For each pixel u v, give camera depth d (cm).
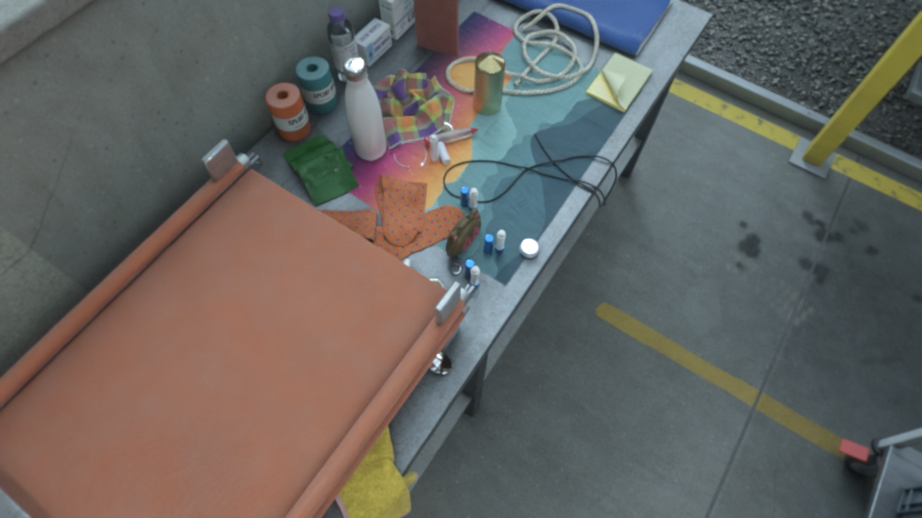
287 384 92.9
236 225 106.6
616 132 133.0
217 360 94.6
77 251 108.0
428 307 99.6
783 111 225.2
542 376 177.5
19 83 83.9
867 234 203.3
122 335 96.3
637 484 163.3
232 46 115.0
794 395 176.0
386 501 94.9
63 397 91.3
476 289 113.9
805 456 167.6
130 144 106.1
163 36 100.5
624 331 184.8
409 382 92.1
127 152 106.4
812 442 169.5
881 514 142.0
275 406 91.3
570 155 129.6
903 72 173.4
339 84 138.5
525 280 115.0
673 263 196.6
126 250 118.3
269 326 97.5
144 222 118.7
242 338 96.4
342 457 85.4
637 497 161.7
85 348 95.1
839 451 160.5
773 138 222.8
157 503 84.3
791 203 208.9
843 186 212.9
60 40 85.8
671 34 148.5
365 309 99.2
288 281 101.4
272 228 106.4
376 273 102.5
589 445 168.1
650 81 140.7
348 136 131.2
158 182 116.5
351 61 106.9
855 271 196.3
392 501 95.7
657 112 180.6
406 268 103.0
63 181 98.1
